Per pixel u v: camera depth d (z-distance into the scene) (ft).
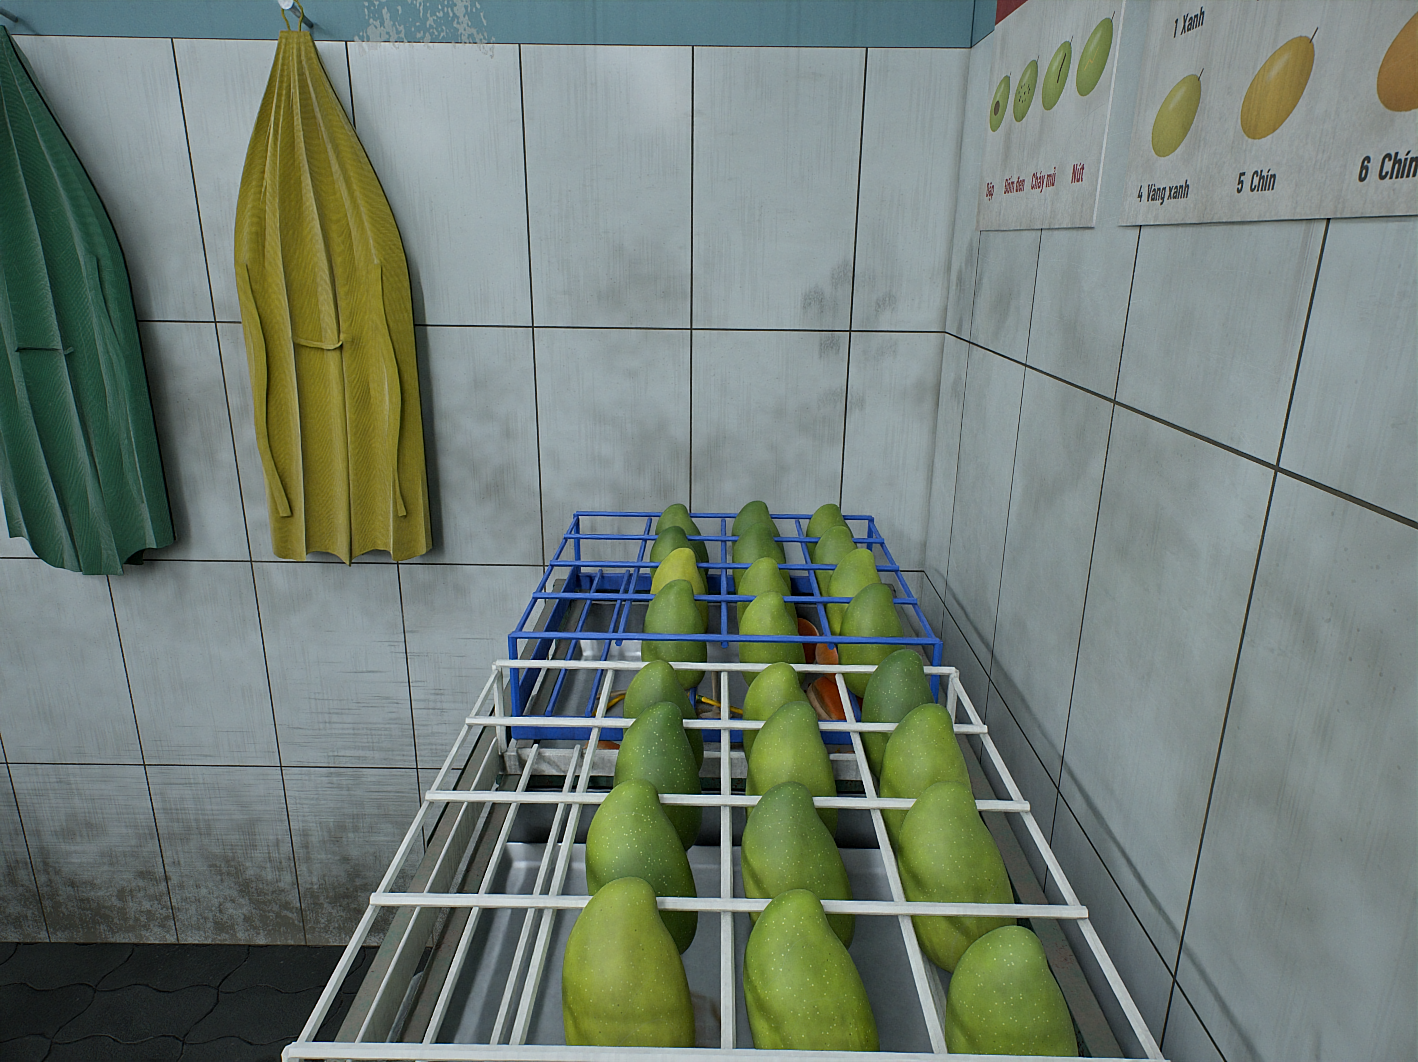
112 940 5.950
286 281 4.418
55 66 4.412
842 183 4.518
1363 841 1.650
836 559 4.142
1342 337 1.723
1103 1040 2.130
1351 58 1.703
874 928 2.996
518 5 4.308
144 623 5.278
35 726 5.487
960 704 4.327
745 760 3.108
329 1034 5.289
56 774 5.585
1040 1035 1.691
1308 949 1.798
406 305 4.519
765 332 4.739
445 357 4.799
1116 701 2.655
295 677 5.370
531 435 4.918
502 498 5.026
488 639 5.281
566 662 3.021
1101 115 2.808
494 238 4.617
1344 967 1.697
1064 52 3.122
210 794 5.615
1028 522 3.421
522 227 4.600
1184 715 2.273
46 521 4.858
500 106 4.435
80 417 4.635
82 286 4.494
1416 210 1.538
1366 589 1.649
